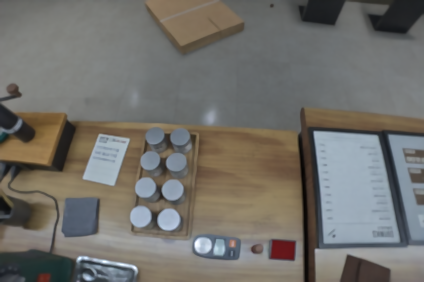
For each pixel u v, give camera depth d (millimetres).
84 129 748
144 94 1917
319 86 1891
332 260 508
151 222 568
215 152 695
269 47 2098
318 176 581
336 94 1852
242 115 1794
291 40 2137
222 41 2149
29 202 647
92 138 732
